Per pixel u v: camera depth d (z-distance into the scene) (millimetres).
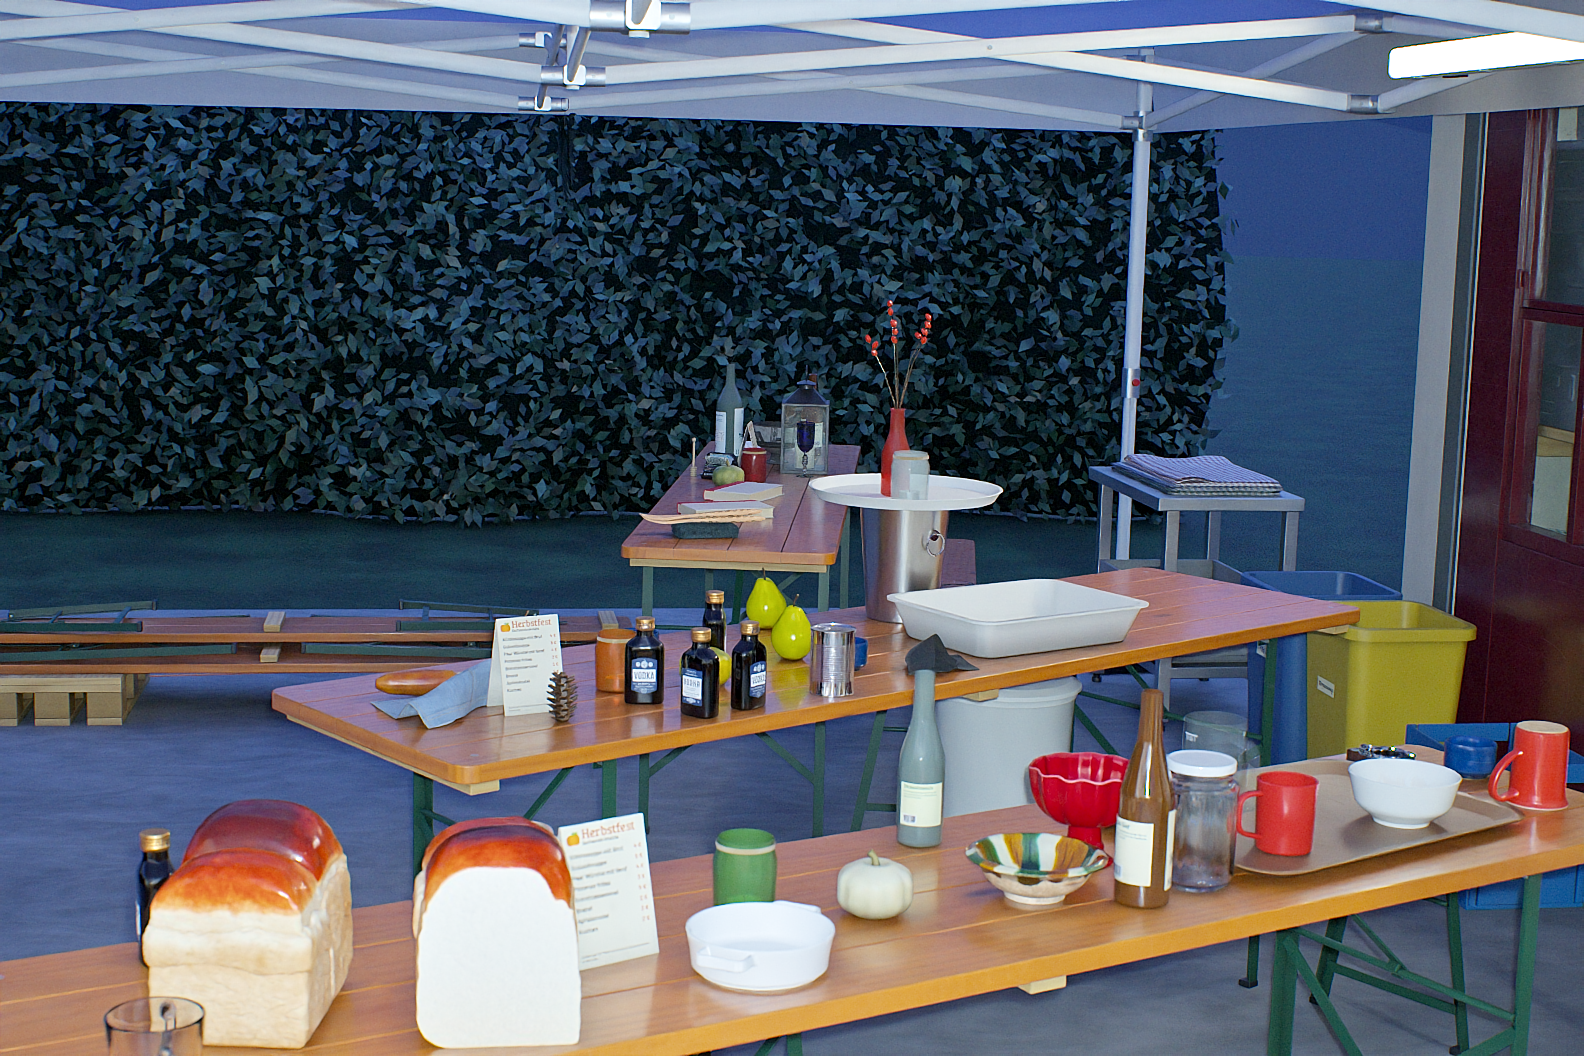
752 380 10654
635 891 2382
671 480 10670
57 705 6355
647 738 3340
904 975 2342
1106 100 7311
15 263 10135
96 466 10241
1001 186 10276
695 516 5261
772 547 5123
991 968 2372
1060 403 10774
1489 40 4572
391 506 10472
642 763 5436
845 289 10502
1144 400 10571
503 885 2094
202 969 2079
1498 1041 2944
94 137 10194
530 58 7012
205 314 9987
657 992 2274
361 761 6074
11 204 10153
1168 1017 4321
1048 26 7079
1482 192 5693
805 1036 4180
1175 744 6500
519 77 5135
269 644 6643
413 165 10143
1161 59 7120
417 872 3787
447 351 10060
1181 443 10498
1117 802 2689
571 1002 2122
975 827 2898
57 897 4854
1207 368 10635
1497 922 4938
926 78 7160
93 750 6106
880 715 5403
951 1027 4244
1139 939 2481
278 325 10085
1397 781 3023
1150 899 2575
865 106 7206
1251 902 2613
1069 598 4294
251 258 10007
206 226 9917
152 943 2073
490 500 10155
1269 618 4406
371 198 10147
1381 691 5516
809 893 2608
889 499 4103
